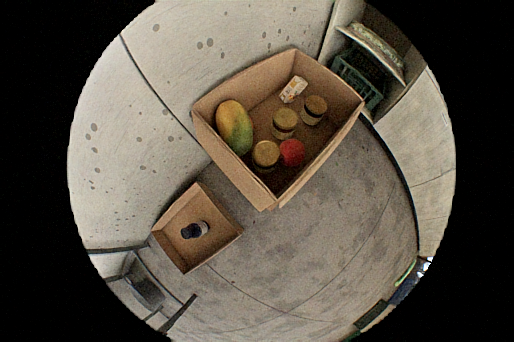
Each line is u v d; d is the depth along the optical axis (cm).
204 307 46.4
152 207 46.9
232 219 57.5
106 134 13.1
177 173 49.3
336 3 12.4
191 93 29.3
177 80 22.8
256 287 52.8
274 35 29.5
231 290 51.9
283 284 53.2
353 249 56.3
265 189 25.1
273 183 43.6
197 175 64.8
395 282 37.4
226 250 57.5
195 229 45.7
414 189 45.9
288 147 38.4
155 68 15.5
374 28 22.7
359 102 31.6
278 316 46.2
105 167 16.1
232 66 31.9
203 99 29.1
